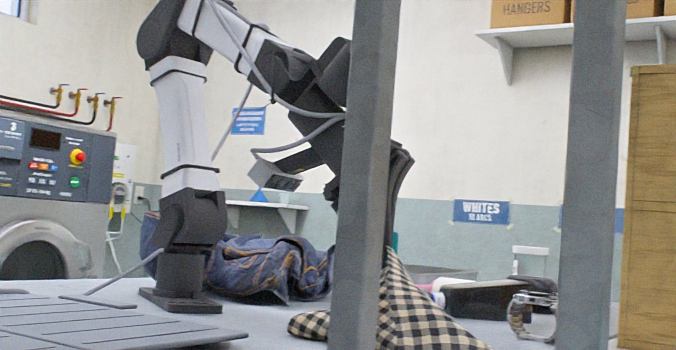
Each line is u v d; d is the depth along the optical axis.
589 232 0.503
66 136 3.047
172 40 1.044
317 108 0.858
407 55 4.074
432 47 4.001
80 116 4.451
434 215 3.896
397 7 0.623
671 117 0.911
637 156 0.927
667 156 0.909
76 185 3.089
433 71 3.983
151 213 1.172
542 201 3.610
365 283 0.591
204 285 1.163
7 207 2.829
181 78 1.040
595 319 0.495
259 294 1.234
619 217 3.419
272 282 1.082
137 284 1.238
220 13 0.990
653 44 3.419
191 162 1.009
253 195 4.347
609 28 0.510
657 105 0.921
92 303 0.838
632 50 3.464
